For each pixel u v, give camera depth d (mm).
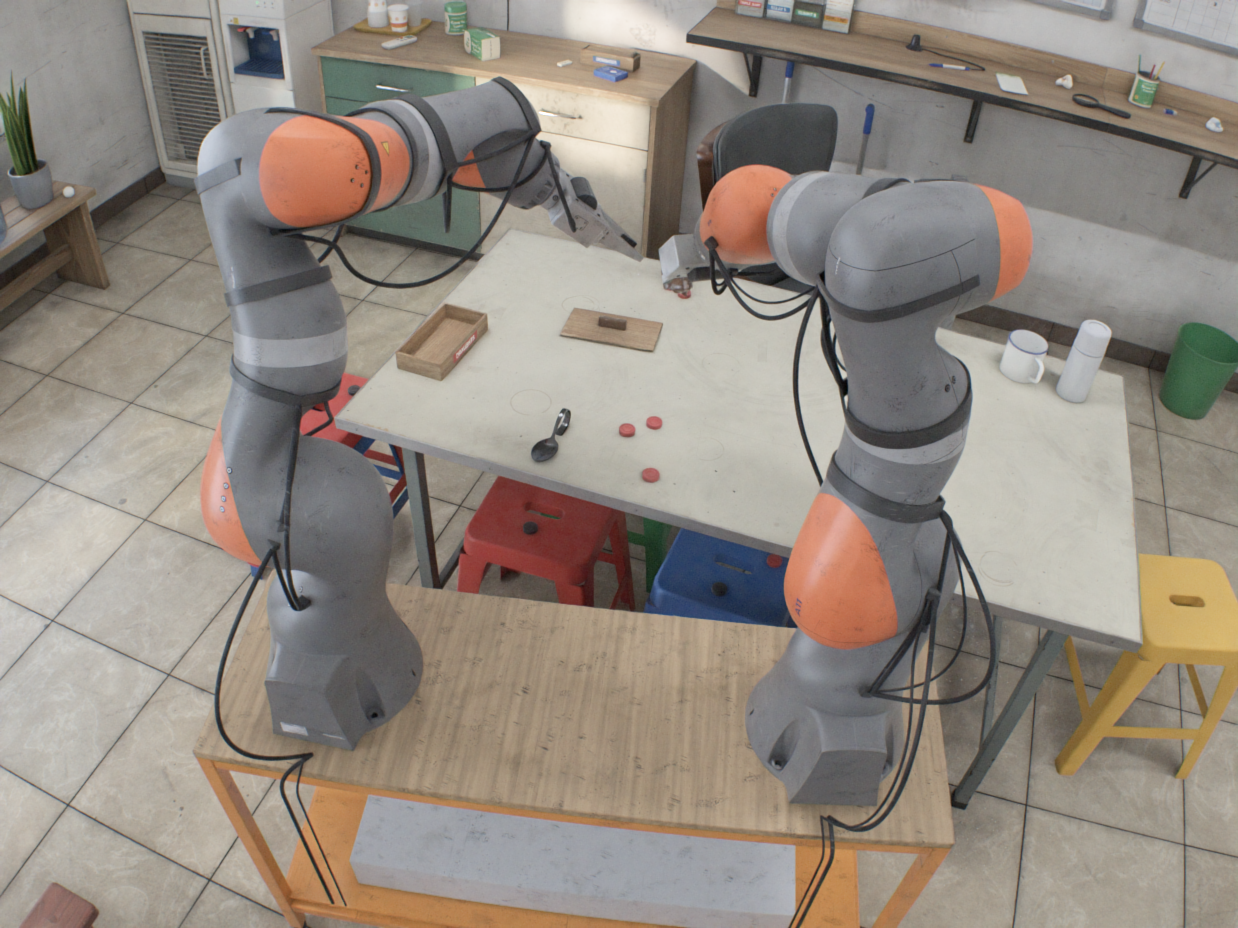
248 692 1413
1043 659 1706
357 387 2266
